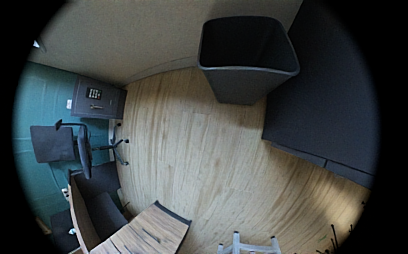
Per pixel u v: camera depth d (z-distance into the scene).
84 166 0.351
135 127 0.728
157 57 0.405
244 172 0.385
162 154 0.589
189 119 0.498
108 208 0.567
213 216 0.447
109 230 0.319
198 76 0.471
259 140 0.358
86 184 0.518
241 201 0.382
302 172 0.247
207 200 0.464
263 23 0.099
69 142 0.358
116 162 1.030
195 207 0.500
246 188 0.376
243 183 0.384
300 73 0.108
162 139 0.584
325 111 0.057
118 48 0.265
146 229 0.324
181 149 0.524
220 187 0.433
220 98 0.347
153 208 0.528
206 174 0.465
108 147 0.701
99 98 0.526
